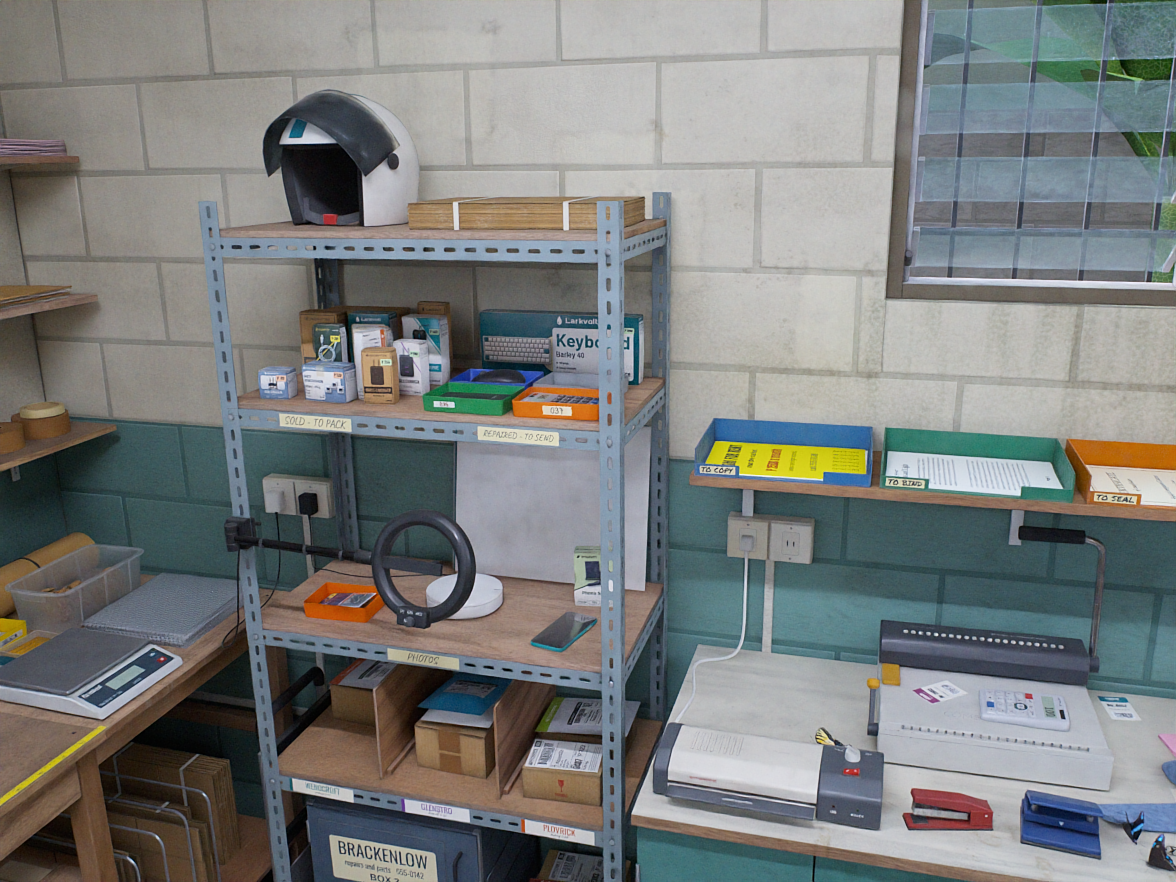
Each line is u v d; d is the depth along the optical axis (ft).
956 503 5.706
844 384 6.552
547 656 6.178
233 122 7.253
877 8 5.919
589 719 7.052
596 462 7.083
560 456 7.151
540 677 6.161
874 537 6.765
